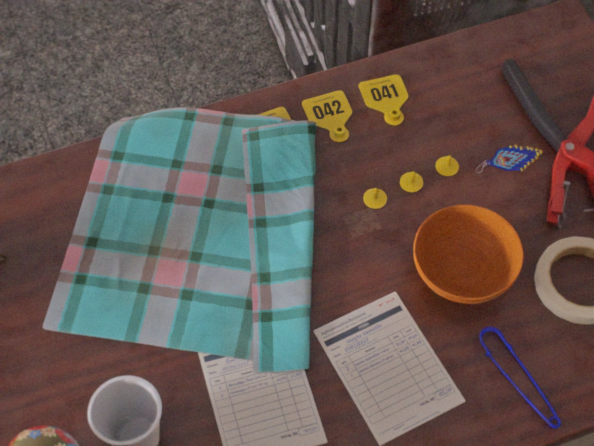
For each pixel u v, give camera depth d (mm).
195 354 1073
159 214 1160
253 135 1210
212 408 1042
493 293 1075
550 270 1125
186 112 1235
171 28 2490
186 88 2395
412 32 1587
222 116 1231
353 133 1220
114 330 1086
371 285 1115
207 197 1171
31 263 1129
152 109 2363
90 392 1051
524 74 1267
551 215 1149
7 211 1164
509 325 1090
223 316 1094
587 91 1253
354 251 1137
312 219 1147
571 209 1165
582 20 1312
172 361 1069
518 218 1159
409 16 1550
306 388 1052
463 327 1089
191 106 2368
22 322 1092
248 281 1116
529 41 1294
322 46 1995
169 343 1078
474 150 1207
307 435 1026
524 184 1183
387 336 1082
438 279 1103
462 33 1301
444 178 1187
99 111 2360
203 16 2510
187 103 2372
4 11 2519
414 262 1130
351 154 1204
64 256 1134
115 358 1071
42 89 2393
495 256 1113
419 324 1091
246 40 2471
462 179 1186
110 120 2347
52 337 1083
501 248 1109
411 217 1160
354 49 1736
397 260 1131
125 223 1154
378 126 1226
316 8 1936
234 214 1159
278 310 1096
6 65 2430
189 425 1033
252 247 1136
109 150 1206
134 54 2448
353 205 1168
